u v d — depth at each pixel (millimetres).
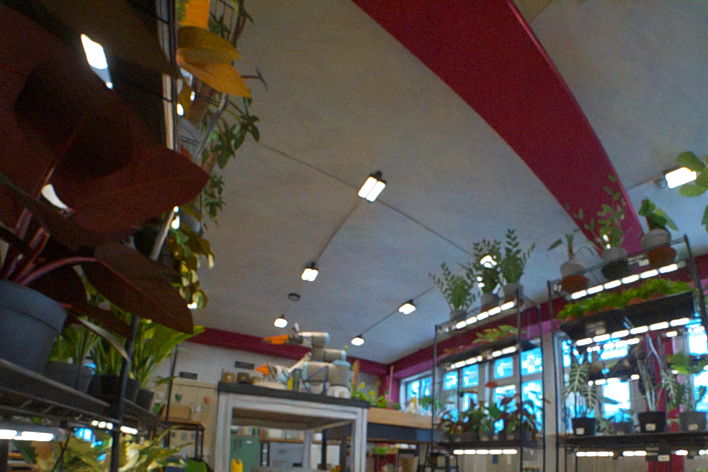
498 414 1999
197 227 1206
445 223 2514
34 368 223
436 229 2602
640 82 1024
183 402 4294
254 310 3984
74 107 144
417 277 3486
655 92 1057
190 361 4386
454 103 1312
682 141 1316
